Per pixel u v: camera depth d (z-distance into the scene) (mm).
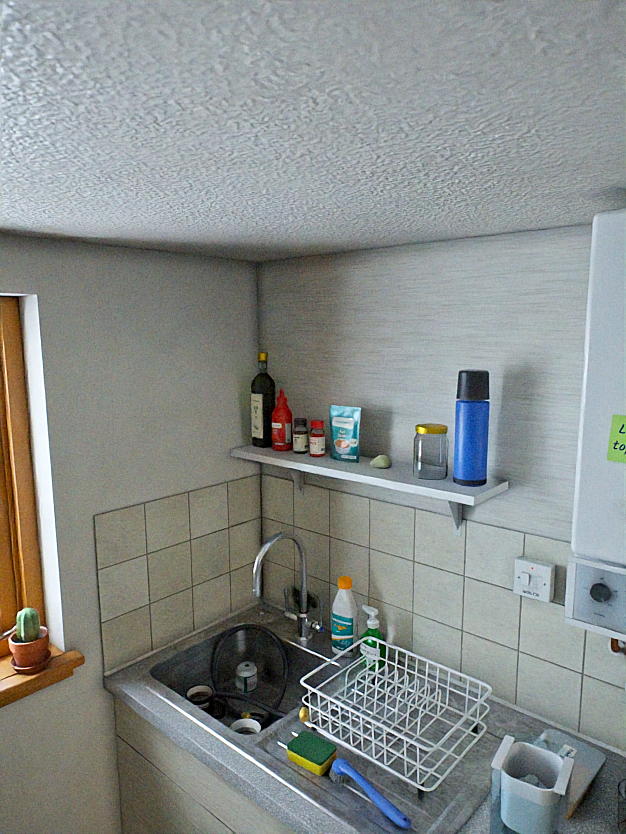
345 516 1745
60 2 390
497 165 780
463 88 531
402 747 1325
